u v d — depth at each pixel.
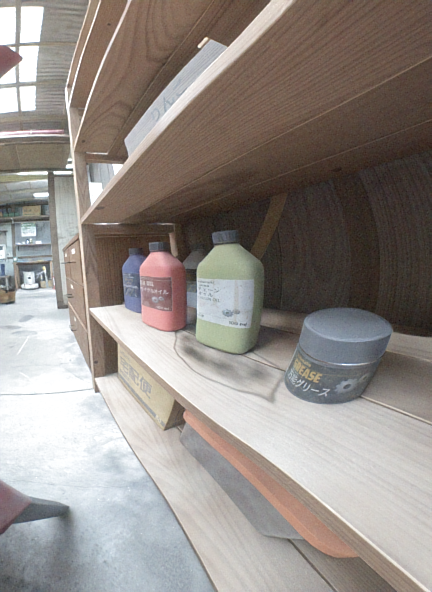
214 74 0.055
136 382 0.458
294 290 0.287
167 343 0.299
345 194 0.107
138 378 0.449
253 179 0.250
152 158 0.222
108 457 0.235
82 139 0.586
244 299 0.205
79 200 0.660
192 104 0.105
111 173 1.447
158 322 0.371
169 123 0.143
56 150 1.828
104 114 0.442
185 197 0.387
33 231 4.857
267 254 0.374
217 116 0.113
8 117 1.675
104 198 0.395
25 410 0.500
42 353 1.052
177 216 0.584
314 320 0.098
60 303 2.278
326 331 0.066
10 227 4.779
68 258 1.149
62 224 2.346
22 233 4.810
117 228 0.683
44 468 0.181
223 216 0.518
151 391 0.374
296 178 0.195
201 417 0.104
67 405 0.543
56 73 1.054
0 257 4.493
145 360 0.249
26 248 4.808
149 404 0.370
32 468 0.176
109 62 0.213
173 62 0.175
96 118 0.463
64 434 0.366
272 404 0.067
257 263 0.208
